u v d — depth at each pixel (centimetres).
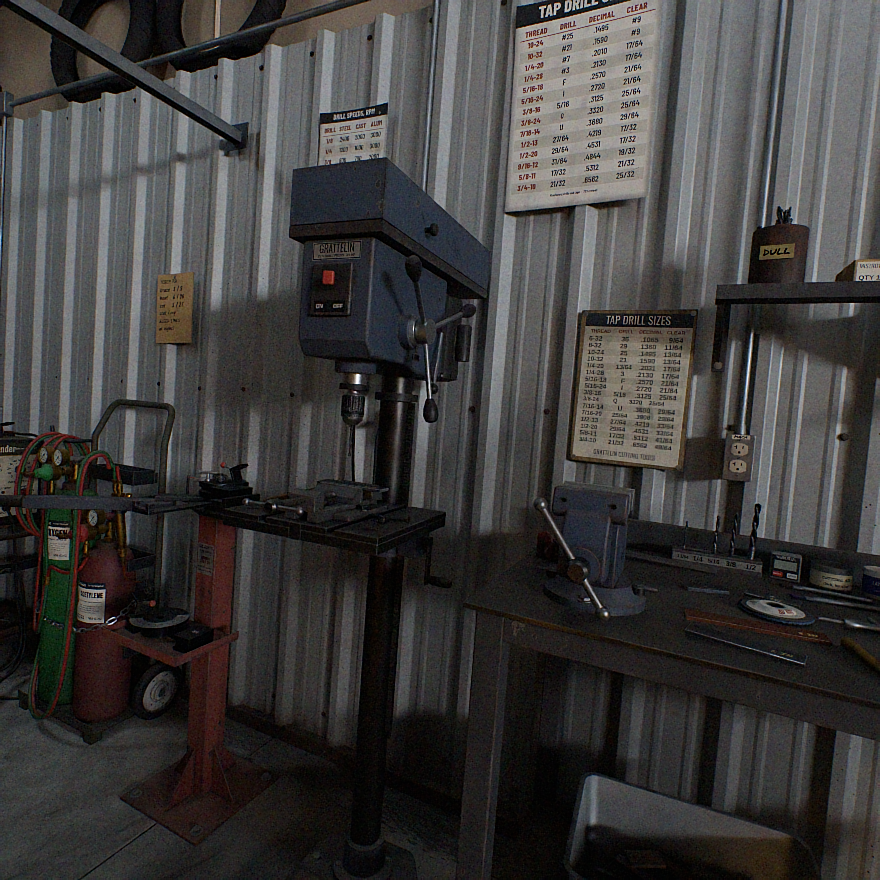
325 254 106.7
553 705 142.3
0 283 267.3
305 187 106.6
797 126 126.6
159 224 223.4
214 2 229.1
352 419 113.9
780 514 130.5
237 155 204.2
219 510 148.0
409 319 113.1
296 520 103.2
